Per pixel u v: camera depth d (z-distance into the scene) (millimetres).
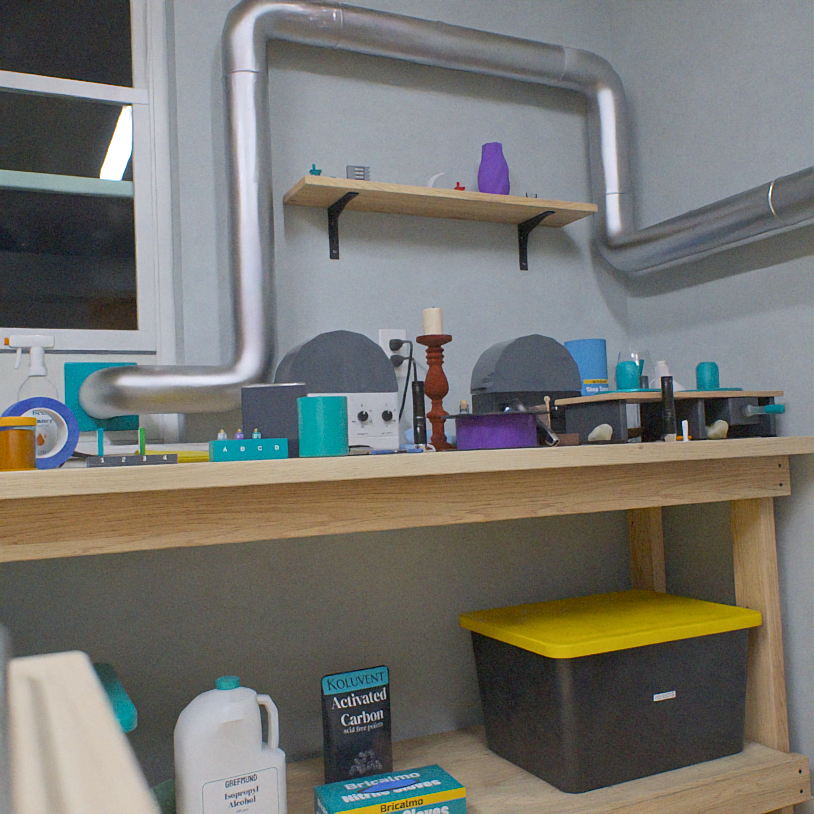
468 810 1555
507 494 1511
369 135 2045
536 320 2211
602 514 2259
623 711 1647
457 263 2124
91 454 1705
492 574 2108
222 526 1297
